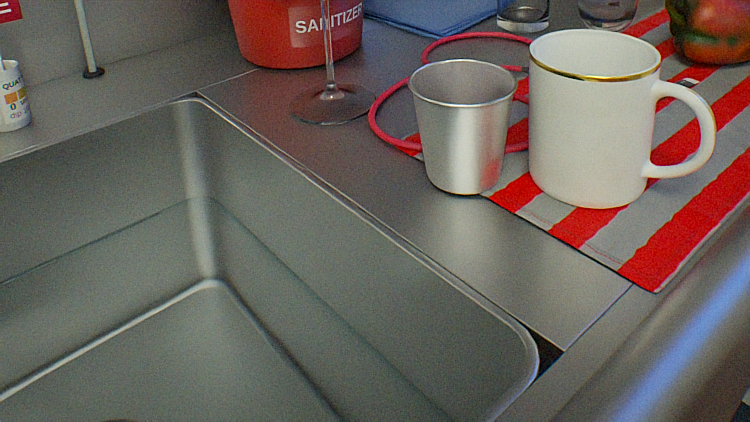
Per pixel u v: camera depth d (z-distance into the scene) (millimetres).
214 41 738
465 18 748
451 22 738
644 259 362
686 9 592
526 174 448
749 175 434
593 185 400
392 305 410
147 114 578
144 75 653
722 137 482
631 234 383
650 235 381
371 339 442
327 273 471
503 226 398
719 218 393
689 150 467
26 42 631
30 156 518
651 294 338
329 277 470
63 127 553
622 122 385
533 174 434
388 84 602
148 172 590
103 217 570
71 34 658
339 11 637
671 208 405
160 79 641
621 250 370
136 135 575
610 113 383
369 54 676
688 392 279
